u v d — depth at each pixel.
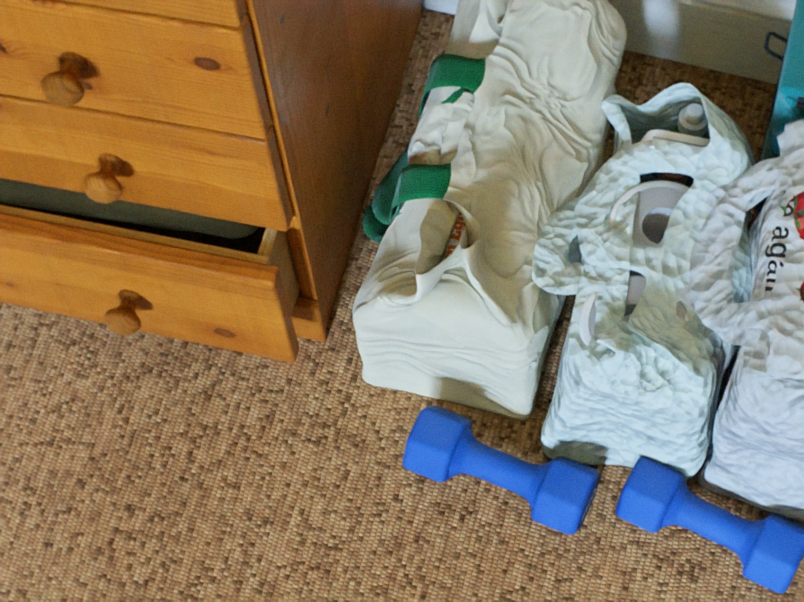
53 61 1.416
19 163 1.608
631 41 1.975
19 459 1.818
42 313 1.884
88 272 1.677
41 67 1.430
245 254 1.630
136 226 1.760
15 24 1.373
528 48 1.759
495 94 1.739
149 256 1.618
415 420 1.823
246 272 1.608
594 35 1.776
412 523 1.780
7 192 1.761
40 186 1.761
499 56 1.745
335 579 1.759
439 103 1.746
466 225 1.686
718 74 1.979
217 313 1.695
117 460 1.815
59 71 1.385
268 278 1.605
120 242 1.625
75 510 1.794
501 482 1.751
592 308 1.645
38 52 1.407
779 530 1.696
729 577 1.748
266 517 1.786
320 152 1.656
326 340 1.861
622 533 1.770
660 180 1.699
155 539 1.780
